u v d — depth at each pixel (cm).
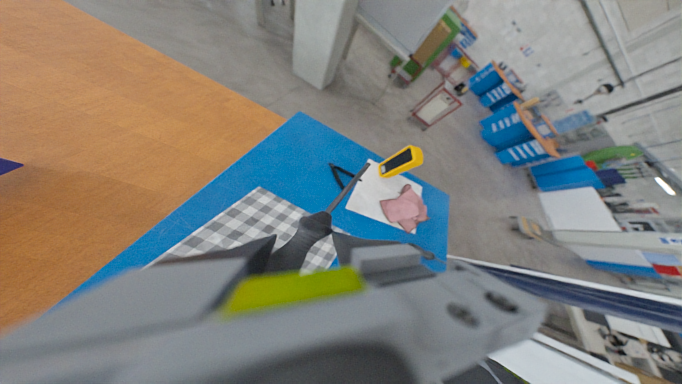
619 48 560.2
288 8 223.2
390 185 45.4
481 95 615.6
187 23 140.0
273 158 32.1
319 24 132.0
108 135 25.4
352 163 41.9
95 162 23.7
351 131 190.4
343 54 239.1
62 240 20.0
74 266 19.7
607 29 531.1
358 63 260.7
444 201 56.2
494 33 612.2
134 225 23.3
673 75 581.6
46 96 23.8
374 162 45.8
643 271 401.8
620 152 516.8
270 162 31.5
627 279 592.0
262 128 38.6
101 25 30.6
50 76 24.8
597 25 529.5
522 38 603.5
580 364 64.2
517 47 629.1
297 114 39.2
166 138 28.9
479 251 225.7
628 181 835.0
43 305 17.9
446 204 56.1
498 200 328.6
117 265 18.4
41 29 26.3
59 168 21.9
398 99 281.5
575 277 379.1
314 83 185.4
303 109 167.2
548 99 758.6
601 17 513.4
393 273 6.5
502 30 599.1
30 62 24.3
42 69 24.7
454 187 260.1
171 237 21.3
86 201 22.0
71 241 20.3
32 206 19.9
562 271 352.8
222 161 31.8
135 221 23.4
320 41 143.4
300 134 37.5
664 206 711.9
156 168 26.7
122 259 18.7
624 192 824.4
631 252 352.5
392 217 40.1
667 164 708.5
